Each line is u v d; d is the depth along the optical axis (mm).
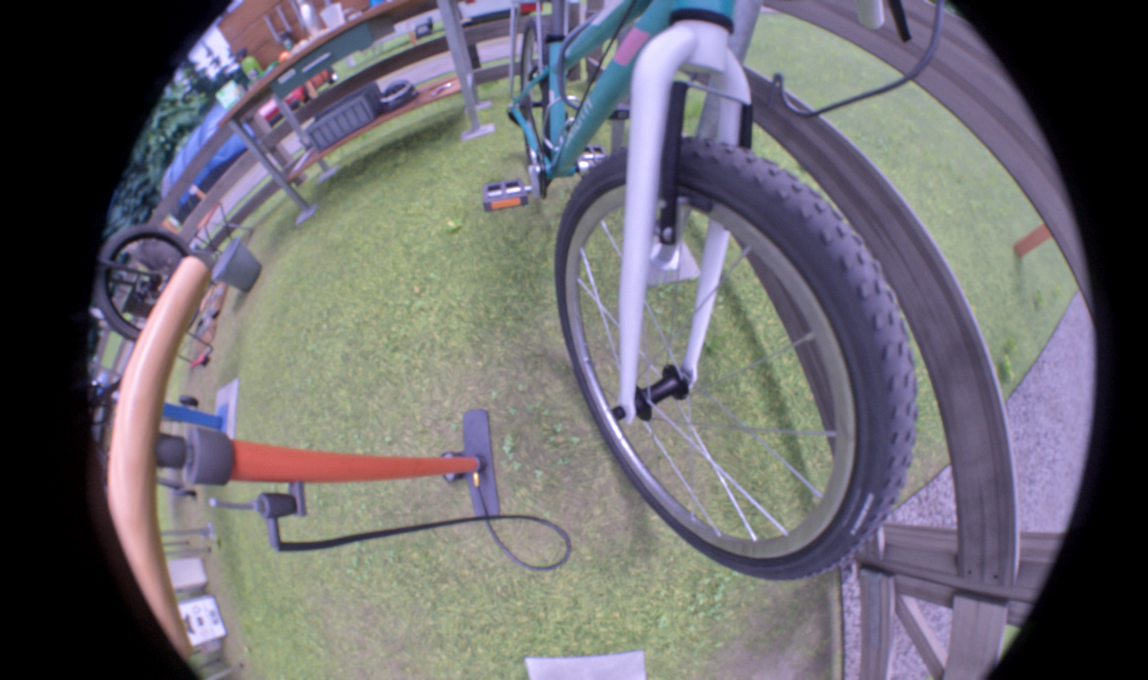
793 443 620
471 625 464
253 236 995
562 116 464
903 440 92
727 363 692
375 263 809
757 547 255
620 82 205
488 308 740
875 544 351
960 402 189
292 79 353
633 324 246
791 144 393
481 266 788
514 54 451
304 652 309
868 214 300
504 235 828
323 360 686
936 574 177
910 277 257
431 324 725
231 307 789
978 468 143
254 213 1099
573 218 351
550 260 792
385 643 406
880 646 234
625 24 161
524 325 723
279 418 611
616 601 502
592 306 742
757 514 564
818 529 163
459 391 663
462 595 493
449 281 772
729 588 502
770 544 233
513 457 614
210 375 645
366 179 1018
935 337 230
